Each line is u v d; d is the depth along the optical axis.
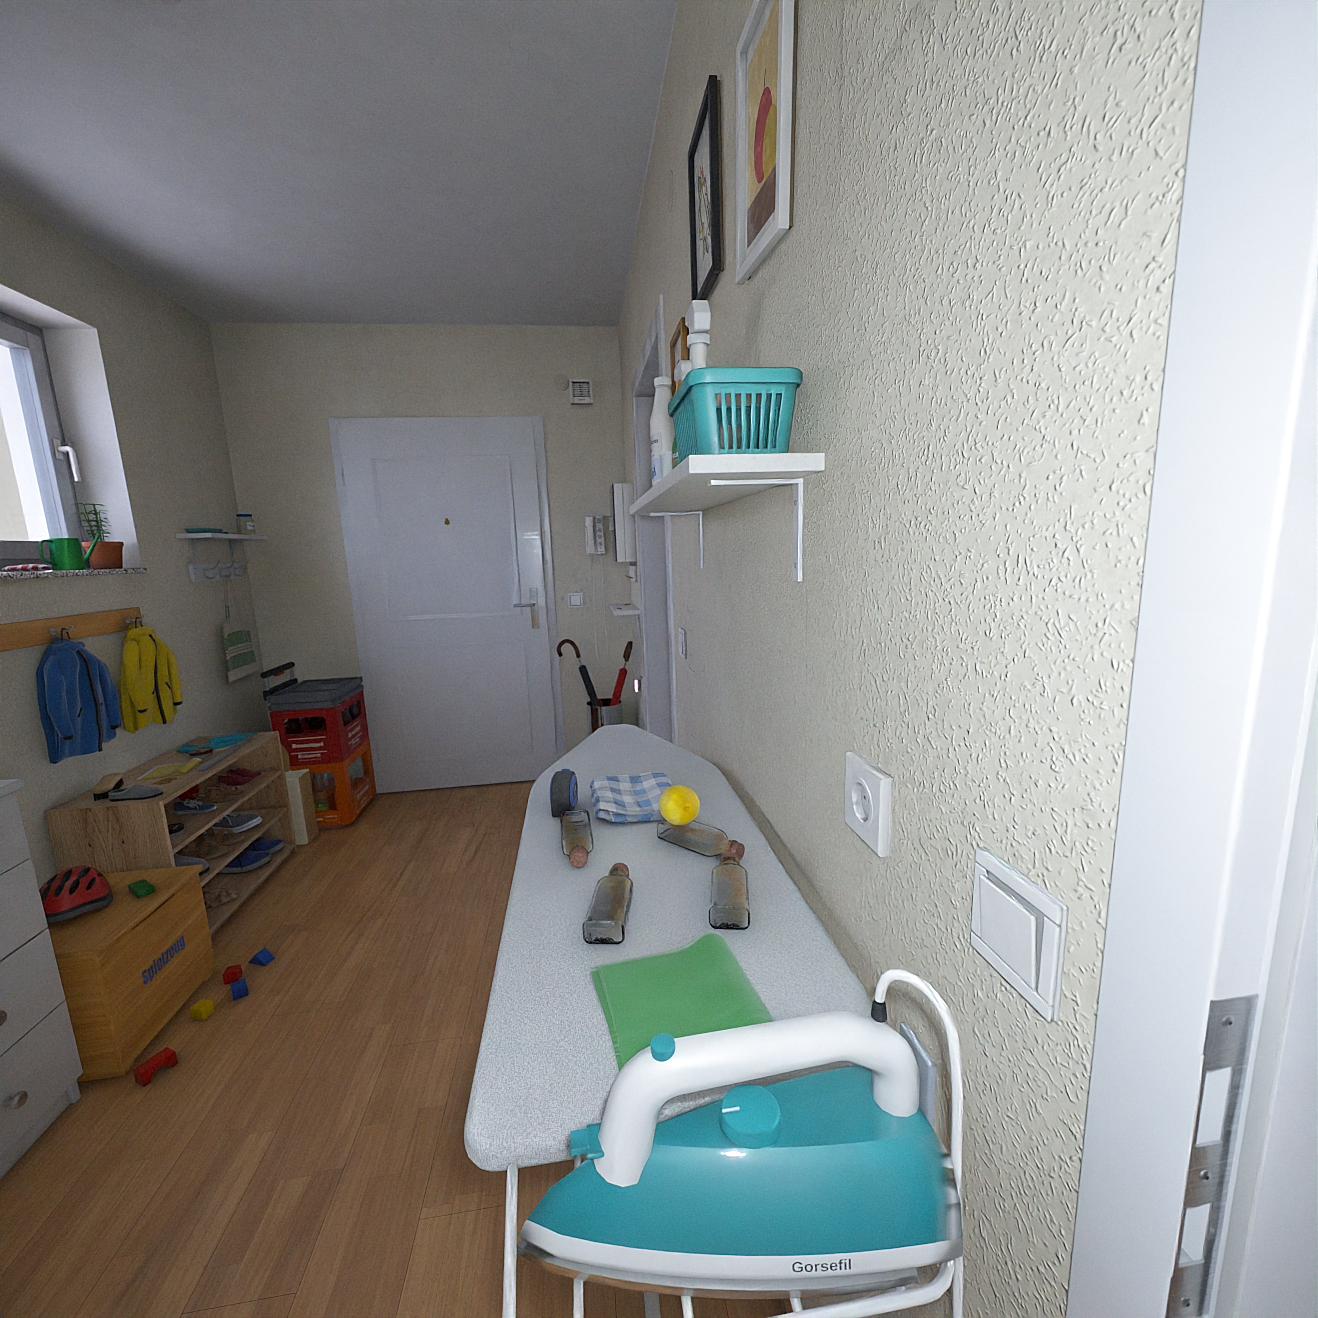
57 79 1.482
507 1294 0.384
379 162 1.837
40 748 1.932
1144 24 0.298
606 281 2.705
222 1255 1.185
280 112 1.618
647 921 0.732
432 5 1.321
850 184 0.604
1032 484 0.389
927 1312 0.588
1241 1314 0.310
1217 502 0.270
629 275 2.585
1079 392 0.349
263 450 3.119
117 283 2.391
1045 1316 0.424
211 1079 1.593
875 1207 0.377
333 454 3.159
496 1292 1.110
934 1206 0.379
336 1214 1.252
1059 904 0.382
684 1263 0.379
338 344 3.083
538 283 2.700
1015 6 0.379
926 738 0.529
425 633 3.363
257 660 3.248
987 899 0.439
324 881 2.557
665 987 0.615
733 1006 0.573
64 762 2.017
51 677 1.898
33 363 2.170
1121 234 0.317
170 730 2.538
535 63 1.487
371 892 2.459
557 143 1.781
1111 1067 0.345
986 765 0.451
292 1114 1.483
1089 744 0.357
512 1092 0.506
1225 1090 0.300
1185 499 0.284
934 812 0.523
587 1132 0.400
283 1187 1.310
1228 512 0.265
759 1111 0.407
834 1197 0.378
